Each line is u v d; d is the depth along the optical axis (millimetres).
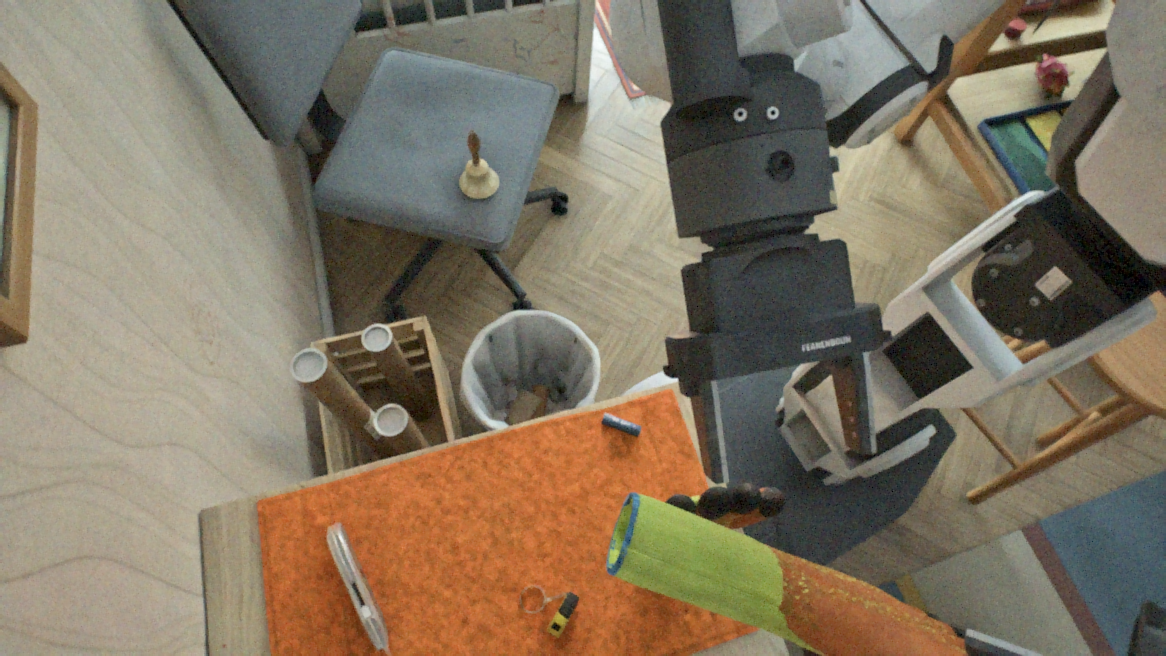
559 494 789
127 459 651
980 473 1615
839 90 517
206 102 1160
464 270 1767
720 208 334
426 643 717
